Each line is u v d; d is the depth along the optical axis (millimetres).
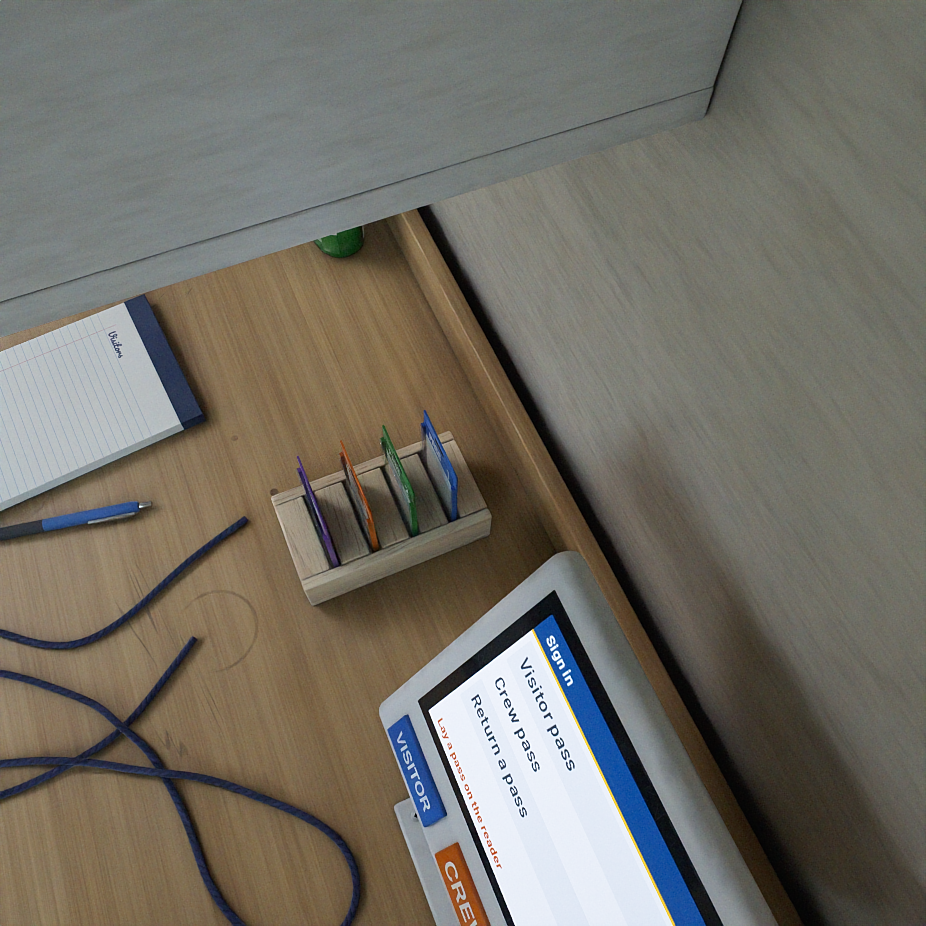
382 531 635
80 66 212
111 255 267
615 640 401
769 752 496
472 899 481
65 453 693
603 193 441
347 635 638
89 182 241
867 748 391
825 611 383
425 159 288
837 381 317
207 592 652
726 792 534
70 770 590
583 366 555
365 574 634
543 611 425
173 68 222
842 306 299
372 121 264
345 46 238
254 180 265
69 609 644
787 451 365
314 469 703
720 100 323
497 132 291
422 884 556
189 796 584
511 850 455
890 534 320
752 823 563
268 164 262
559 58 274
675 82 306
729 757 560
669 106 316
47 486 685
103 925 547
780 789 500
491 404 697
